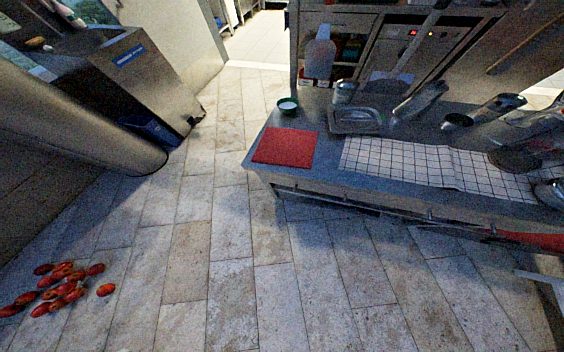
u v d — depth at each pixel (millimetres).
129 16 1174
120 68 954
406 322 876
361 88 1564
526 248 867
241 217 1197
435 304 908
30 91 711
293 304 931
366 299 930
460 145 479
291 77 605
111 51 895
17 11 838
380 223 1139
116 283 1015
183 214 1225
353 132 487
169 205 1265
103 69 888
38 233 1195
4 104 663
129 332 896
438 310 895
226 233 1144
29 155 1048
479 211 385
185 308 940
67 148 914
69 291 936
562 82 1844
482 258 1011
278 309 922
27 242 1156
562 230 381
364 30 1115
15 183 1030
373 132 484
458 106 563
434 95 445
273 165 468
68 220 1234
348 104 552
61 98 814
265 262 1044
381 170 446
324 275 997
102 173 1442
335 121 518
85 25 1013
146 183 1374
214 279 1007
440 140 491
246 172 1392
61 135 846
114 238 1154
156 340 875
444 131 509
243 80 2101
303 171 454
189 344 863
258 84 2043
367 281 973
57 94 804
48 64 934
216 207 1243
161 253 1093
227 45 2623
